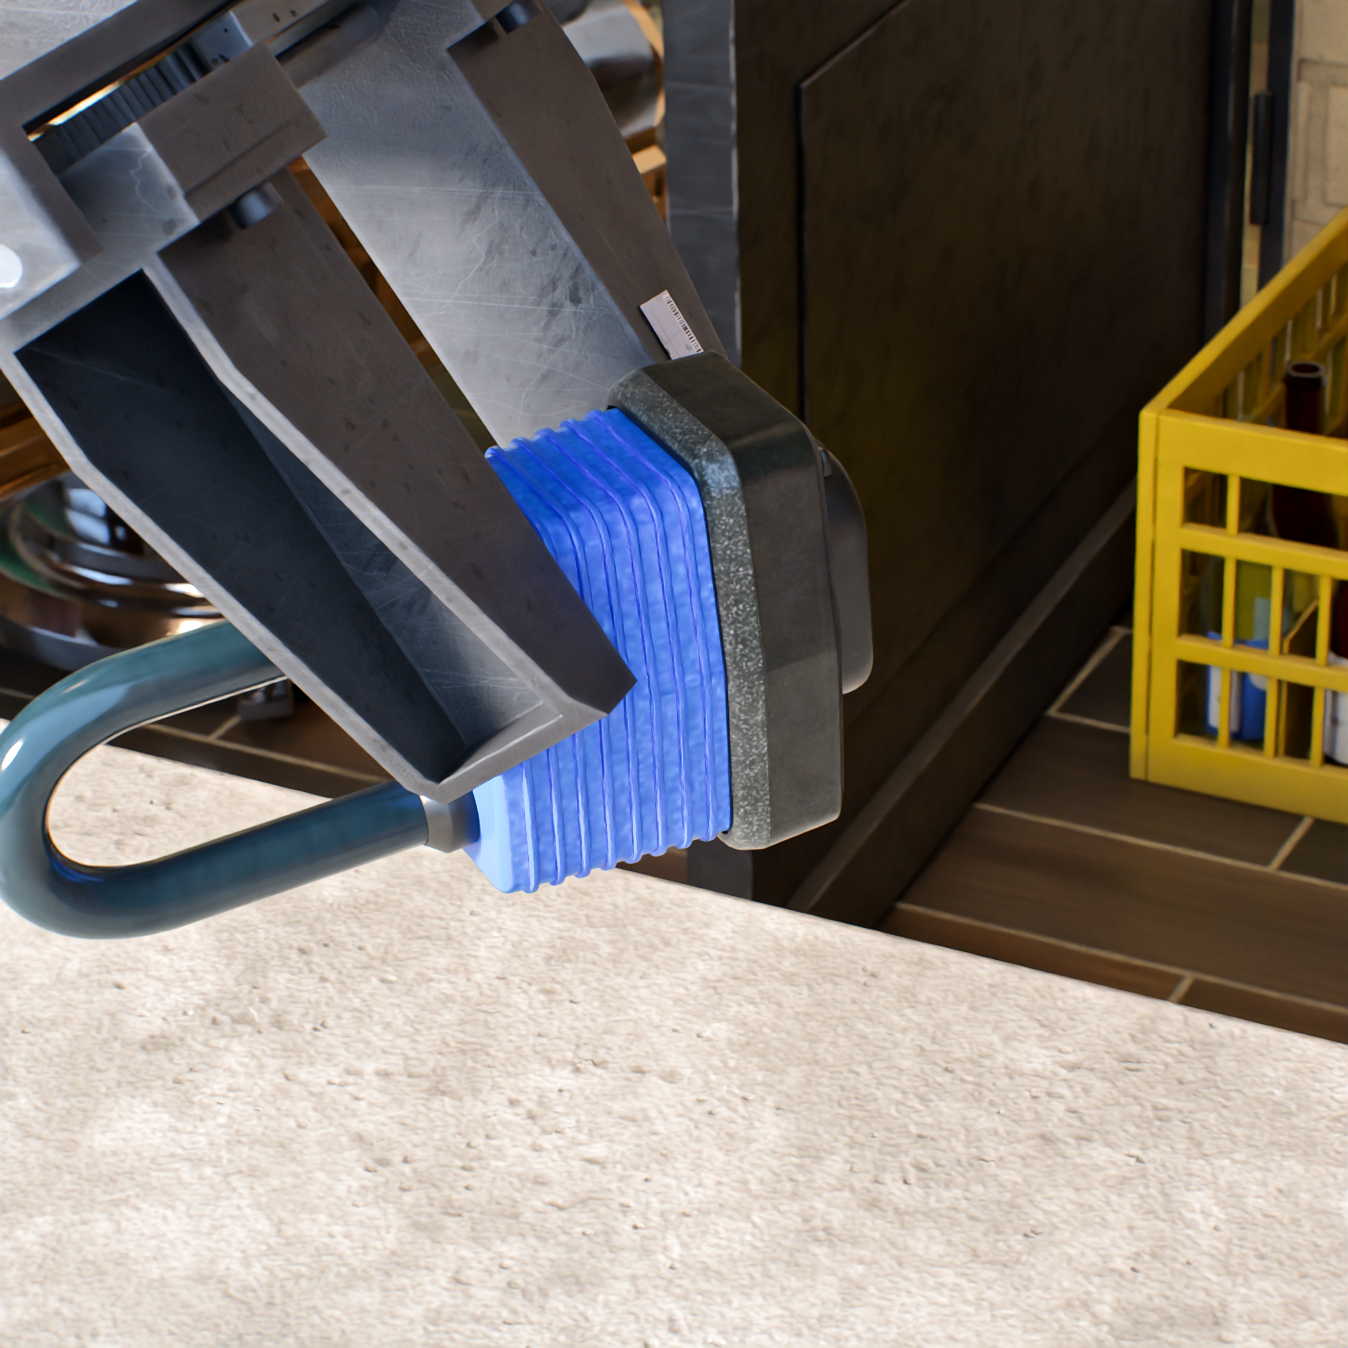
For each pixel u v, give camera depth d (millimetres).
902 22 2230
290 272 439
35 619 2701
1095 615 2735
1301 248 2912
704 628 477
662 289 513
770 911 722
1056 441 2623
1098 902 2459
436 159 500
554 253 500
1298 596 2599
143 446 441
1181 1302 616
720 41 1989
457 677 465
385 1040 687
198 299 422
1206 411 2559
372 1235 637
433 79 495
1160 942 2416
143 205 417
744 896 2220
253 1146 660
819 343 2198
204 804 762
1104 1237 632
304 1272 629
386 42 495
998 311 2469
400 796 484
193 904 474
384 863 741
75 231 407
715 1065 678
